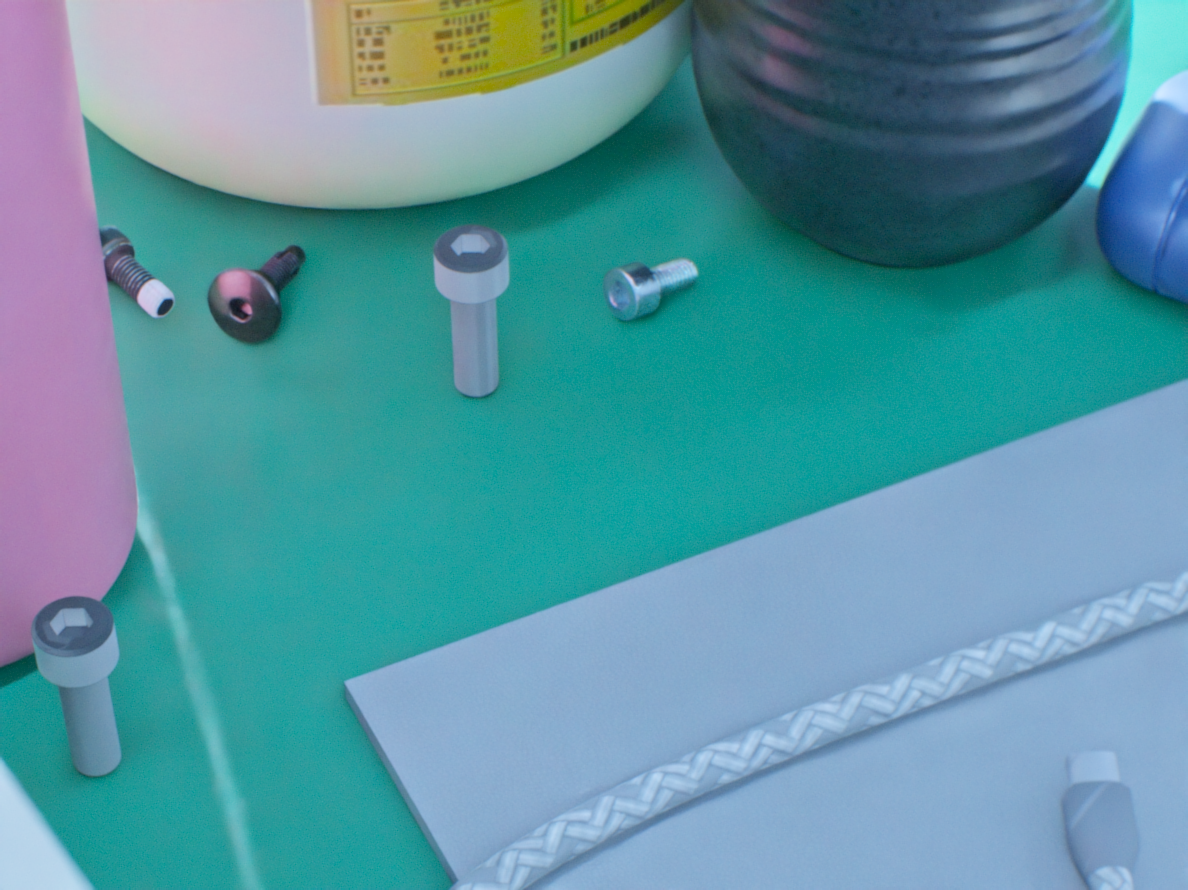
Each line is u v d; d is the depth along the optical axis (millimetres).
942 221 532
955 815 466
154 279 565
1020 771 471
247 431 543
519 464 532
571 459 532
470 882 456
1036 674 485
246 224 583
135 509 517
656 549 516
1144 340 544
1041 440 522
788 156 533
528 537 520
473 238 526
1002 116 514
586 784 476
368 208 573
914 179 524
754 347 549
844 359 546
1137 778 468
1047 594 497
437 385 548
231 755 491
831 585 502
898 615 496
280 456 538
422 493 529
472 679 493
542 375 548
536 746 482
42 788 489
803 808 469
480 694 491
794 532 511
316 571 518
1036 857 459
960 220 532
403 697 491
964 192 526
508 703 489
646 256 569
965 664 479
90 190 469
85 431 484
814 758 476
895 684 476
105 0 547
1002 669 480
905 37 505
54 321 463
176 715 498
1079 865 450
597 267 568
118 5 545
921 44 505
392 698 491
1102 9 514
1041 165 526
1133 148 547
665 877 462
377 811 481
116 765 489
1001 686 484
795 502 521
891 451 528
